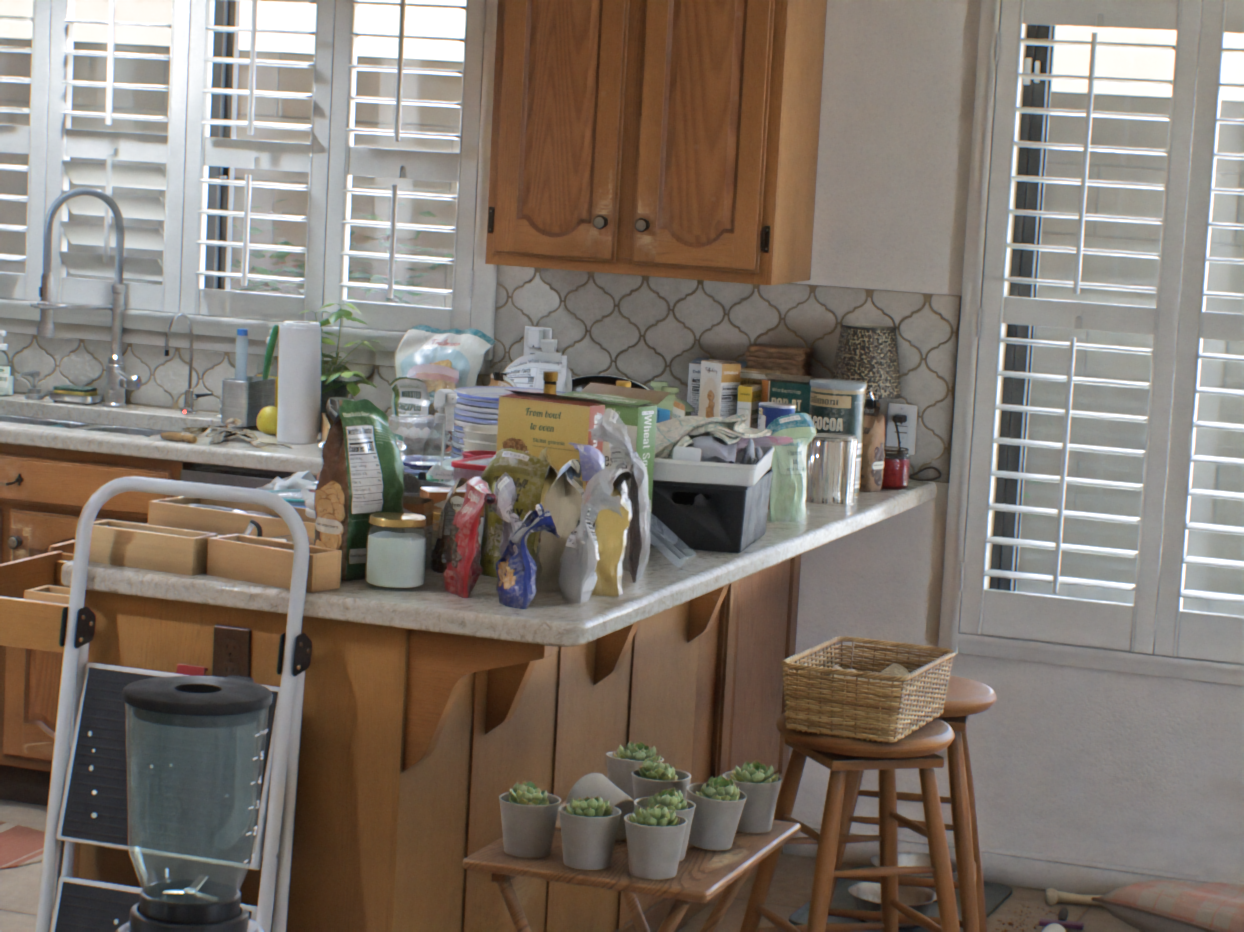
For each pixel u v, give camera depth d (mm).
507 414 5706
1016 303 6921
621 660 5947
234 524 5532
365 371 7531
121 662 5271
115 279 7658
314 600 5091
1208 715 6894
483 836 5480
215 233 7792
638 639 6150
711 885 4346
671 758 6430
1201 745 6906
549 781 5766
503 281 7382
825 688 5655
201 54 7569
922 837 7155
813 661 5847
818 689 5658
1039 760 7040
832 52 7052
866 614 7151
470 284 7369
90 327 7796
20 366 7869
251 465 6949
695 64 6831
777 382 6877
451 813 5331
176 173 7624
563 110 6951
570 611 5058
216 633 5194
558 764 5789
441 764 5269
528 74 6977
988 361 6952
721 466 5772
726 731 6703
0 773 7386
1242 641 6816
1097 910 6906
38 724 7227
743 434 5899
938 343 7023
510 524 5189
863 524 6500
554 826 4460
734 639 6696
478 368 7309
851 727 5648
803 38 6898
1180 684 6909
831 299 7101
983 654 7032
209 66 7578
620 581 5280
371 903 5147
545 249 6995
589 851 4383
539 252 7001
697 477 5785
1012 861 7075
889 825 5967
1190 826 6932
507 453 5371
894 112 7015
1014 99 6876
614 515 5222
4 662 7266
